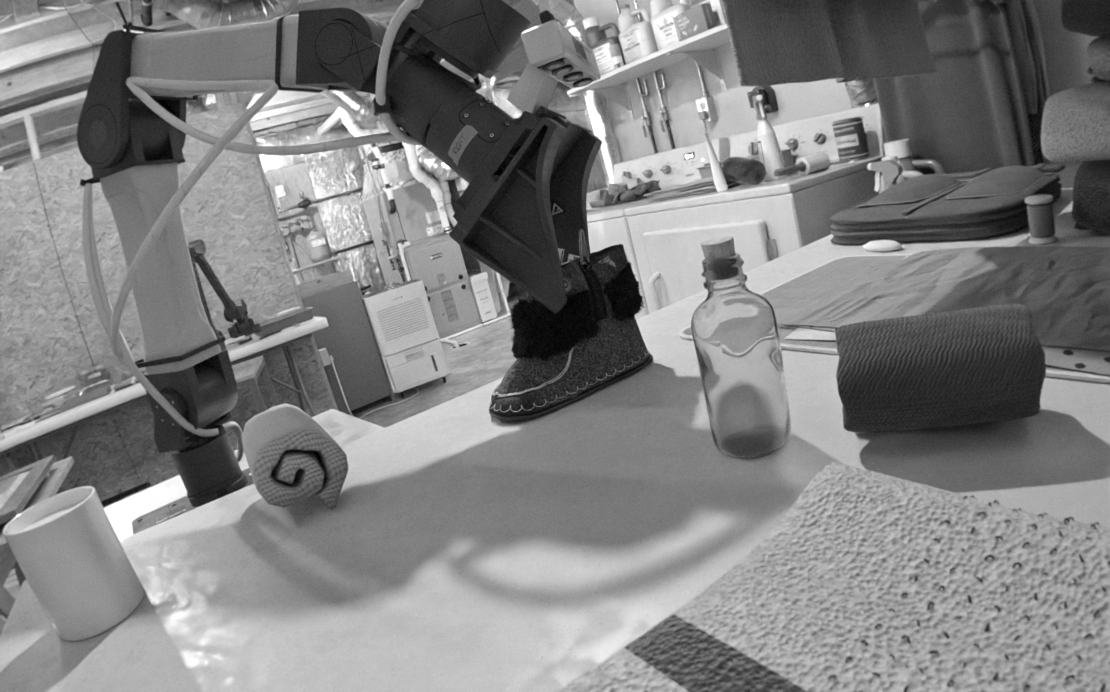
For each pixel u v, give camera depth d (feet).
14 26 5.945
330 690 0.648
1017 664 0.357
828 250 2.268
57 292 9.208
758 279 2.101
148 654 0.774
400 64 1.500
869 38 1.802
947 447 0.781
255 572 0.972
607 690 0.472
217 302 10.777
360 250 20.163
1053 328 0.965
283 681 0.677
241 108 10.707
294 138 18.713
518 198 1.330
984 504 0.512
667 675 0.469
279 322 10.061
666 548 0.774
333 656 0.711
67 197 9.174
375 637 0.735
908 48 1.927
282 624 0.803
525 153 1.254
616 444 1.128
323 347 12.529
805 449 0.911
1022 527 0.459
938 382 0.726
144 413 10.156
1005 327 0.703
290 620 0.809
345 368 12.803
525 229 1.343
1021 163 4.406
